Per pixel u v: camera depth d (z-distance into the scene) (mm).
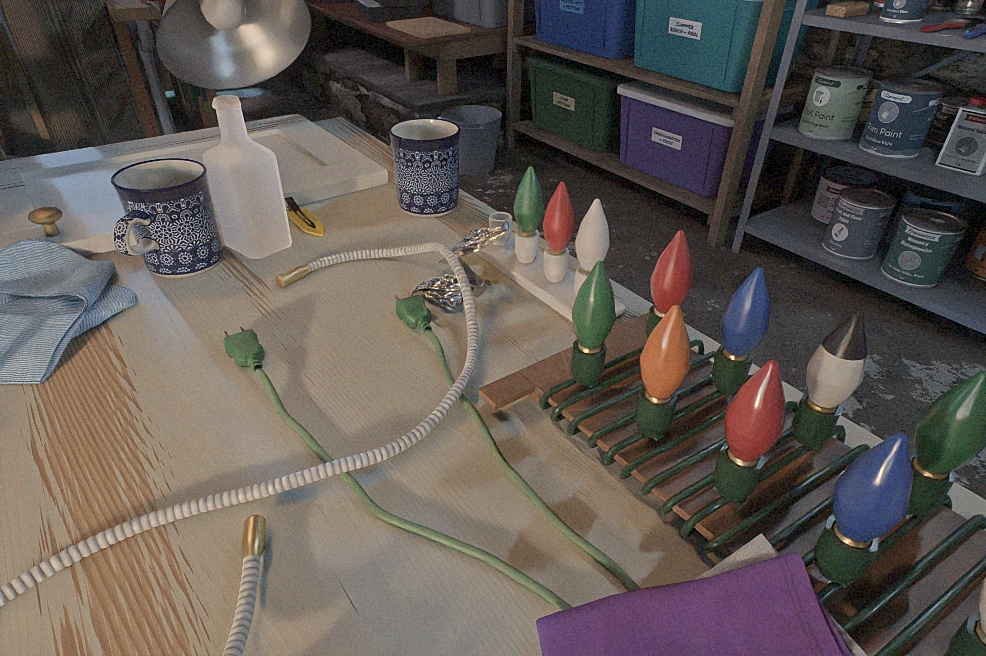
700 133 2463
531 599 354
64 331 529
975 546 365
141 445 446
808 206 2544
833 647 308
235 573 366
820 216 2428
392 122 3301
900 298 2221
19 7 1024
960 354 1965
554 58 3092
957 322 2105
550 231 572
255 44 1015
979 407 323
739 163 2337
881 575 348
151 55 2979
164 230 596
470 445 448
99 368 514
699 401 448
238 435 454
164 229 595
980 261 2078
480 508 404
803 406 400
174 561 372
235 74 1015
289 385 499
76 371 510
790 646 313
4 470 427
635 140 2738
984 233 2060
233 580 362
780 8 2059
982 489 1537
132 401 482
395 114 3275
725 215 2447
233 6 918
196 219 607
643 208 2806
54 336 525
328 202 778
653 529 393
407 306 562
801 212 2498
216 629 339
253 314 578
